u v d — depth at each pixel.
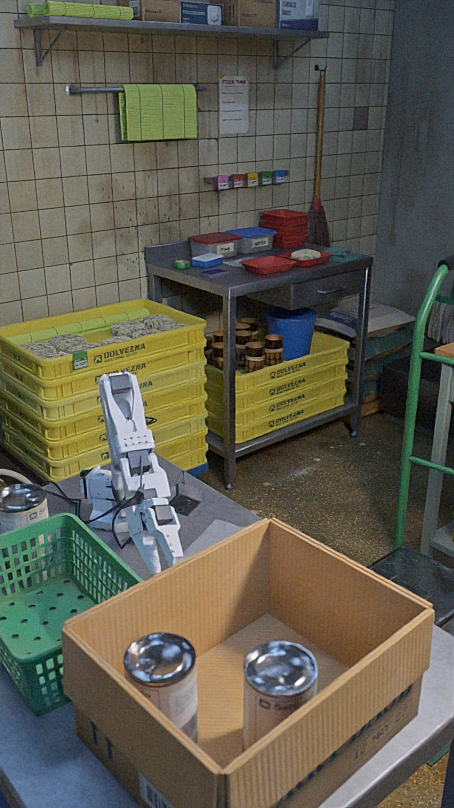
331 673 0.889
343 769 0.744
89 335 2.655
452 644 0.944
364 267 2.948
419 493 2.825
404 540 2.535
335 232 3.538
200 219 3.001
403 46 3.355
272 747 0.624
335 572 0.870
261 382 2.825
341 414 3.156
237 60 2.883
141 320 2.697
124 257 2.824
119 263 2.818
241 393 2.767
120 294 2.863
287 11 2.721
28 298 2.623
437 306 3.490
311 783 0.705
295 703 0.721
